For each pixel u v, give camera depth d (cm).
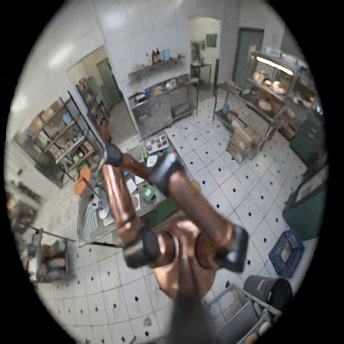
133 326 78.6
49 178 206.1
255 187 145.8
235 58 253.4
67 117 140.2
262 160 167.6
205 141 225.6
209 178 177.2
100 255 136.8
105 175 32.9
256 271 85.5
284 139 178.0
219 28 183.2
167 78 231.5
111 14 100.8
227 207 143.8
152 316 85.9
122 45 145.2
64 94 136.3
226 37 200.4
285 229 93.8
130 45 151.7
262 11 99.2
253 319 36.6
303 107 105.9
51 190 226.6
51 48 76.8
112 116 421.7
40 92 100.6
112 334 69.8
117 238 129.0
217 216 23.2
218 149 206.6
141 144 124.4
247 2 114.8
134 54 166.3
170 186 25.2
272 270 76.3
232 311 70.5
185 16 146.2
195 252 37.0
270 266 80.2
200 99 339.0
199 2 128.7
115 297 101.0
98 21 97.7
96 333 66.9
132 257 26.2
